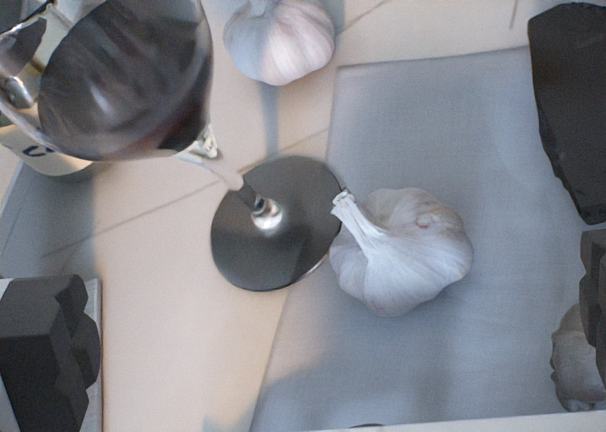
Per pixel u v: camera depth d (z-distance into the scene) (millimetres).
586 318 138
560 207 419
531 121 445
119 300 501
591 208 392
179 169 526
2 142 522
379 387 416
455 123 462
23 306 133
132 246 515
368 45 510
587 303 136
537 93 433
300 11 487
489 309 411
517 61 463
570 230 412
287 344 445
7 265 548
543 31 446
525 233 420
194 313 477
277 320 454
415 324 422
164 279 495
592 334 137
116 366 482
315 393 427
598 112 407
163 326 481
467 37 484
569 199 419
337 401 421
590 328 137
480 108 460
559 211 418
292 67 491
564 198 420
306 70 499
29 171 577
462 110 464
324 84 510
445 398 401
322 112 502
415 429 91
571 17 438
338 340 435
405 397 409
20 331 128
